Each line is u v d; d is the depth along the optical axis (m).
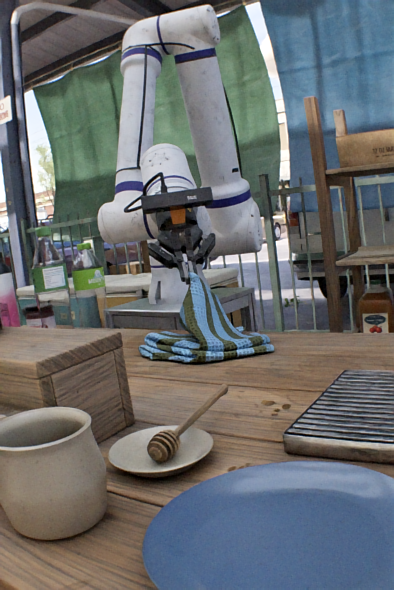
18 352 0.505
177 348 0.824
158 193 0.960
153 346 0.869
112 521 0.367
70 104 4.371
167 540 0.317
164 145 1.039
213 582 0.276
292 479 0.381
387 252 1.989
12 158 4.624
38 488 0.327
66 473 0.335
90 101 4.224
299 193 3.315
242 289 1.652
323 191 1.920
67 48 7.766
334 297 1.977
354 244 2.263
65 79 4.273
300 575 0.270
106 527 0.358
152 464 0.451
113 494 0.410
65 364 0.489
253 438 0.498
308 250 3.166
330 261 1.959
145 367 0.801
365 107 3.096
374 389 0.522
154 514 0.372
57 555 0.323
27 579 0.294
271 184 3.455
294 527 0.323
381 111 3.055
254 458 0.450
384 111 3.044
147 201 0.866
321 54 3.122
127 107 1.226
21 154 4.655
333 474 0.373
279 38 3.193
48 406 0.468
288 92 3.331
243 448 0.474
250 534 0.323
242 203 1.449
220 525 0.339
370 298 2.010
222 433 0.518
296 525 0.325
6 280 0.983
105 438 0.530
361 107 3.110
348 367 0.667
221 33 3.411
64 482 0.333
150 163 1.017
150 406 0.623
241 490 0.377
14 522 0.342
